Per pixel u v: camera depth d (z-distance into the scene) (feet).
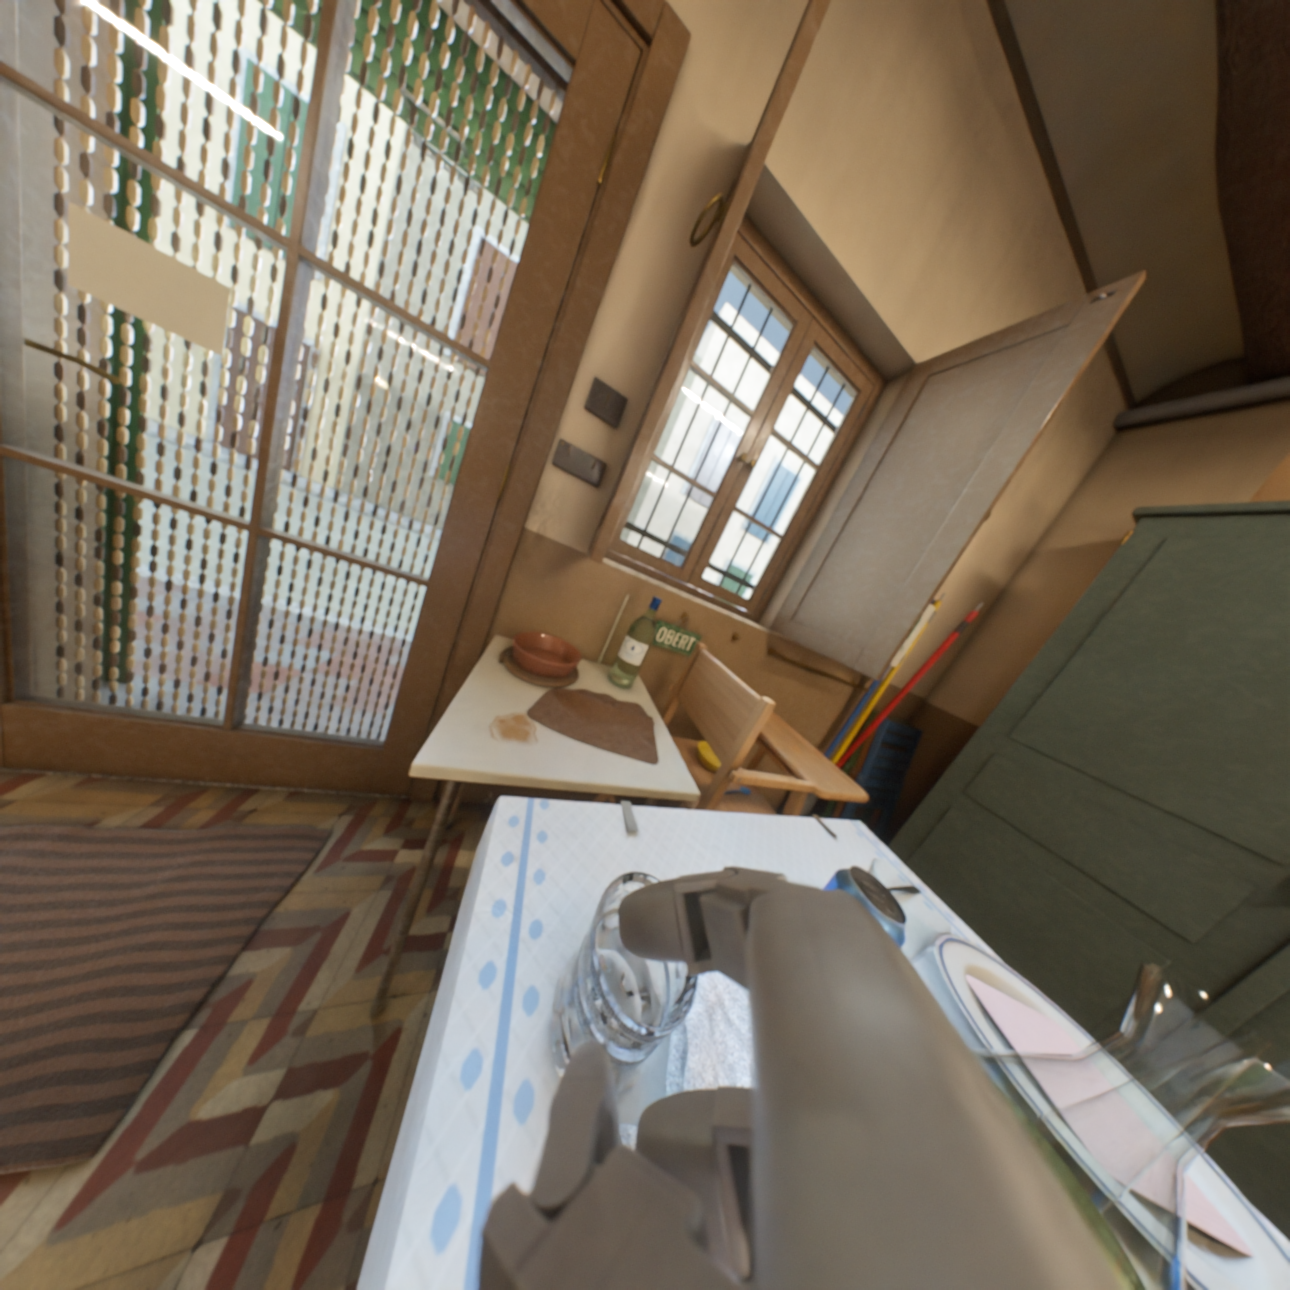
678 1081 0.638
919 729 5.239
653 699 3.623
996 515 4.328
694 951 0.345
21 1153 1.179
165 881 1.953
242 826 2.377
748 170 1.182
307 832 2.487
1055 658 3.317
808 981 0.168
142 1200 1.203
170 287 1.674
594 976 0.560
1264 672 2.355
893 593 2.675
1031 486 4.339
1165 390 4.205
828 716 4.779
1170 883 2.408
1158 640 2.799
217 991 1.690
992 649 4.925
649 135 1.957
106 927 1.715
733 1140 0.268
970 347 2.710
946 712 5.180
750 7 1.922
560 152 1.898
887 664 2.559
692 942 0.349
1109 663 2.994
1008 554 4.731
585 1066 0.254
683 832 1.328
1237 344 3.671
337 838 2.562
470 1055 0.576
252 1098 1.468
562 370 2.248
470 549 2.513
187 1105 1.395
